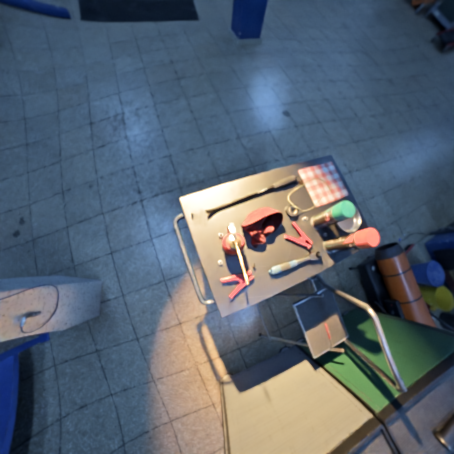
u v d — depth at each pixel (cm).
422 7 352.6
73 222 148.6
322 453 53.9
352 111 229.4
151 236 155.0
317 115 215.8
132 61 205.4
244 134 192.7
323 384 81.5
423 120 254.8
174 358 133.1
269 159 188.4
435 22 342.9
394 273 124.3
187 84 203.1
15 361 104.6
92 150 167.7
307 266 70.6
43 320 80.2
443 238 168.6
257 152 188.8
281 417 71.7
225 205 71.2
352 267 165.4
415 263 182.0
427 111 263.3
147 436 114.6
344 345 104.8
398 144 227.6
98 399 116.7
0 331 63.2
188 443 116.6
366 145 215.4
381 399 61.9
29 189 149.6
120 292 140.5
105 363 124.3
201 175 174.6
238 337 143.3
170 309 142.5
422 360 69.6
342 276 166.9
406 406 58.0
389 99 254.6
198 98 198.9
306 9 297.8
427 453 56.5
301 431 62.2
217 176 176.3
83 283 115.7
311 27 281.5
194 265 153.6
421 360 69.7
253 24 214.9
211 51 225.8
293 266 68.1
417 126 247.7
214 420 123.1
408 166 219.3
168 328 138.6
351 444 53.4
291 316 152.4
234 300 64.3
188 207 70.6
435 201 211.3
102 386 119.4
